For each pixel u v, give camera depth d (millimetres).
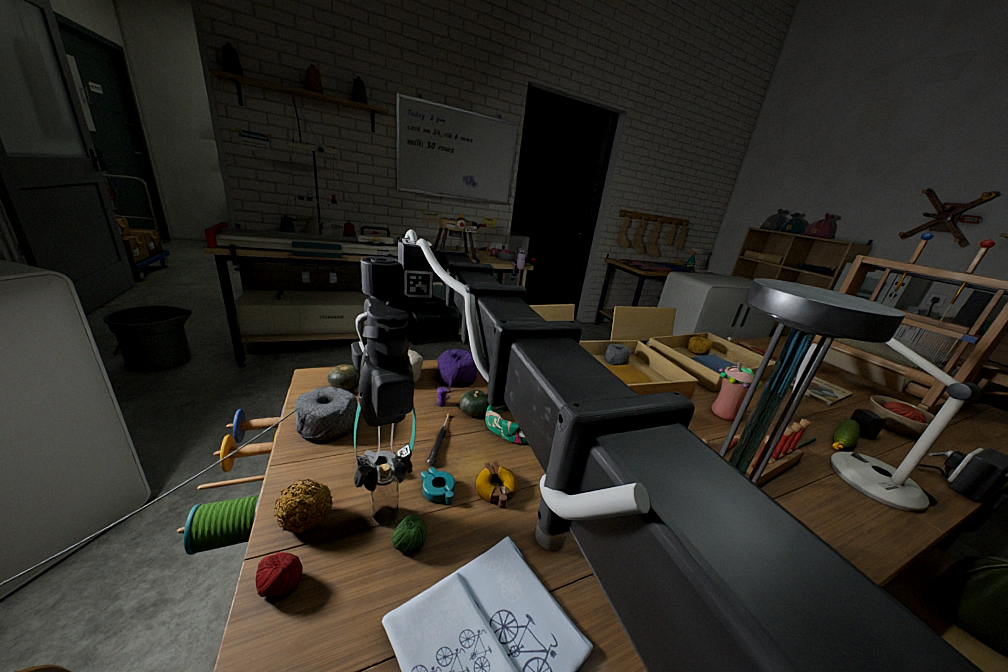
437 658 388
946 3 2546
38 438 966
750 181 3851
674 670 87
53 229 2257
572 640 427
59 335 964
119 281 2870
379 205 2621
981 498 813
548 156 6332
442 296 2495
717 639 76
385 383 381
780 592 78
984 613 793
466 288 270
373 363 401
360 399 422
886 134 2861
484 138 2717
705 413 1000
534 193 6506
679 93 3265
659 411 133
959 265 2546
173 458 1477
